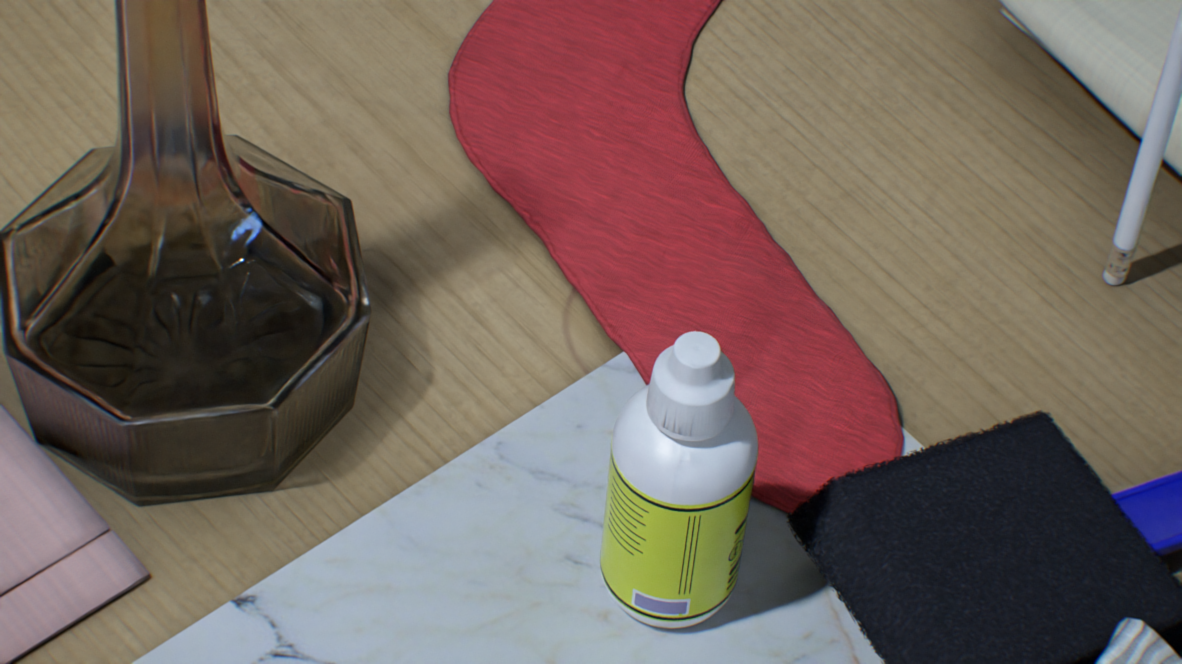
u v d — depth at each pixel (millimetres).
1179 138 885
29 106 915
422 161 909
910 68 945
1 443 826
